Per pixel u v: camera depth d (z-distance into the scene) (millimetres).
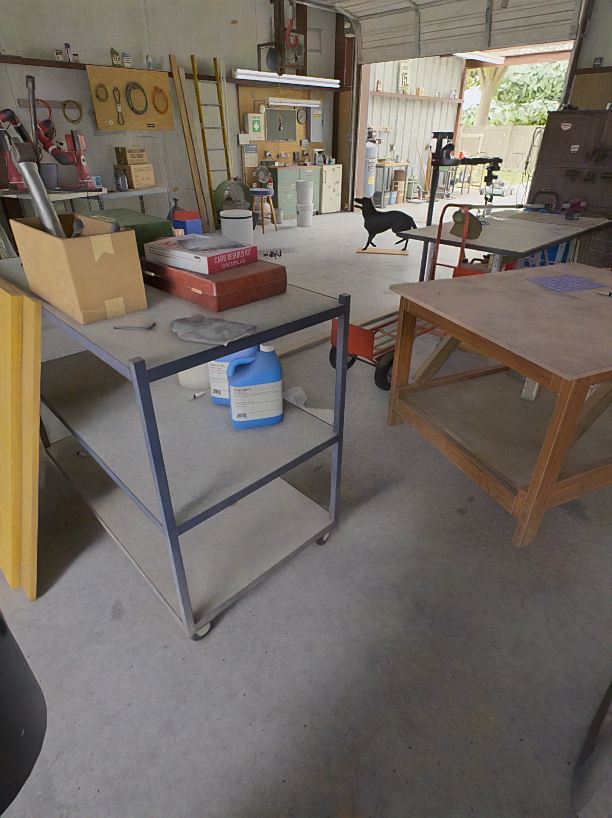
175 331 1119
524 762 1204
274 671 1404
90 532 1889
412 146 11360
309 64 8464
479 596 1635
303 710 1310
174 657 1440
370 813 1112
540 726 1277
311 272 5440
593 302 1987
